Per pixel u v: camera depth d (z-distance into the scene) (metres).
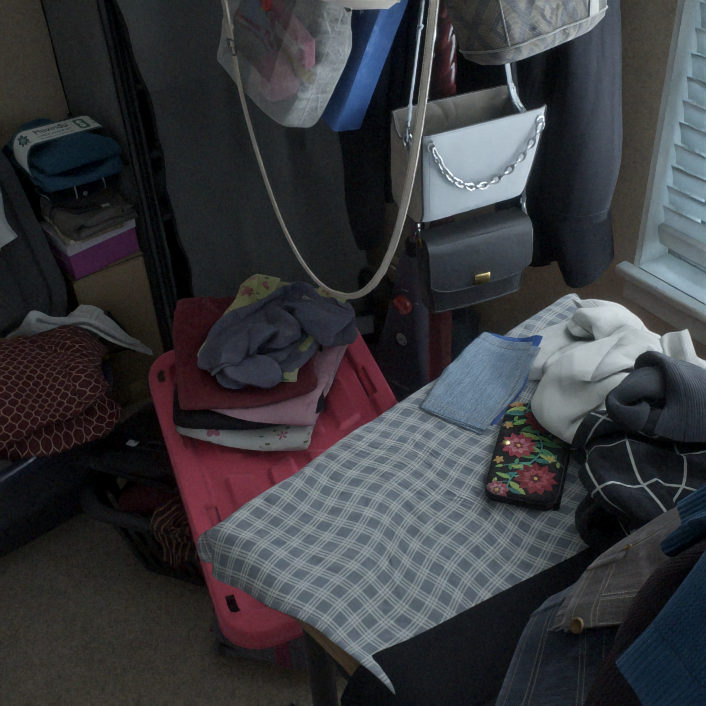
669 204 1.851
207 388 1.868
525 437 1.360
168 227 2.948
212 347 1.874
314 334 1.906
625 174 1.831
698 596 0.789
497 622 1.135
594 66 1.490
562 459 1.324
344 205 2.511
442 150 1.408
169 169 2.293
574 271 1.826
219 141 2.293
